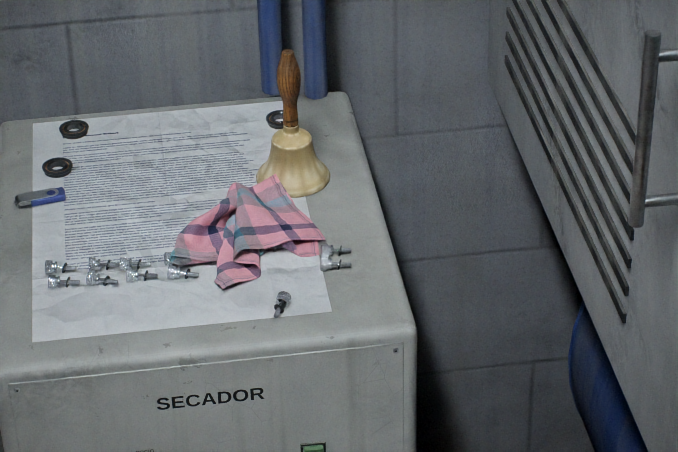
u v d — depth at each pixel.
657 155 1.409
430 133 2.246
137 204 1.905
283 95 1.873
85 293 1.772
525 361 2.487
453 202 2.313
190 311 1.744
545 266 2.395
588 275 1.673
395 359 1.733
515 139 1.942
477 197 2.314
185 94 2.162
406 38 2.163
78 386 1.694
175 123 2.044
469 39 2.177
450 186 2.298
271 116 2.038
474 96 2.225
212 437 1.755
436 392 2.495
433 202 2.308
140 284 1.783
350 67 2.174
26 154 1.995
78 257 1.825
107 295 1.769
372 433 1.783
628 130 1.475
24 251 1.836
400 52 2.173
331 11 2.126
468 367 2.477
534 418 2.551
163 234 1.856
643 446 1.885
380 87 2.197
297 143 1.898
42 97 2.135
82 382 1.692
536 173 1.854
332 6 2.123
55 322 1.733
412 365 1.744
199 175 1.951
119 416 1.723
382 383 1.748
